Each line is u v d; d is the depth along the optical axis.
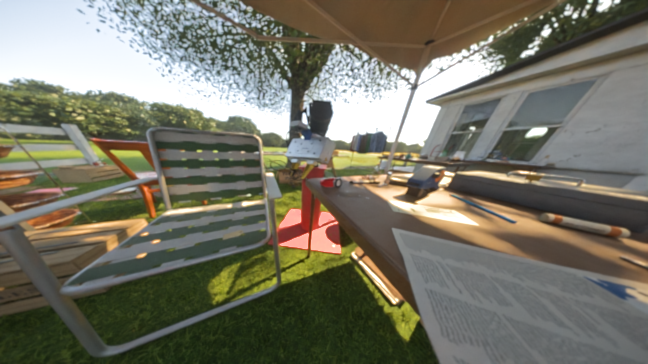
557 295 0.124
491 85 2.297
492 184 0.395
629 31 1.481
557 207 0.306
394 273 0.153
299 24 0.704
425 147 3.541
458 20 0.744
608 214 0.260
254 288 0.579
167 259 0.380
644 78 1.433
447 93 2.882
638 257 0.180
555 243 0.202
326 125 0.307
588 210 0.276
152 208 1.067
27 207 0.695
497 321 0.103
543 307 0.114
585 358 0.086
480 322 0.102
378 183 0.508
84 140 2.182
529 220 0.271
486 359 0.087
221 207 0.703
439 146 3.230
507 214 0.294
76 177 1.781
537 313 0.110
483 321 0.103
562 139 1.860
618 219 0.252
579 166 1.770
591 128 1.687
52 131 1.921
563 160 1.864
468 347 0.093
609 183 1.625
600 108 1.634
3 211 0.561
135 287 0.556
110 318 0.460
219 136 0.695
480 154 2.604
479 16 0.679
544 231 0.233
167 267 0.357
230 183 0.751
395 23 0.732
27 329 0.423
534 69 2.020
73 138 2.098
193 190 0.684
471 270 0.147
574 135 1.785
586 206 0.278
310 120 0.301
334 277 0.638
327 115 0.280
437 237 0.203
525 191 0.344
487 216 0.280
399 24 0.742
